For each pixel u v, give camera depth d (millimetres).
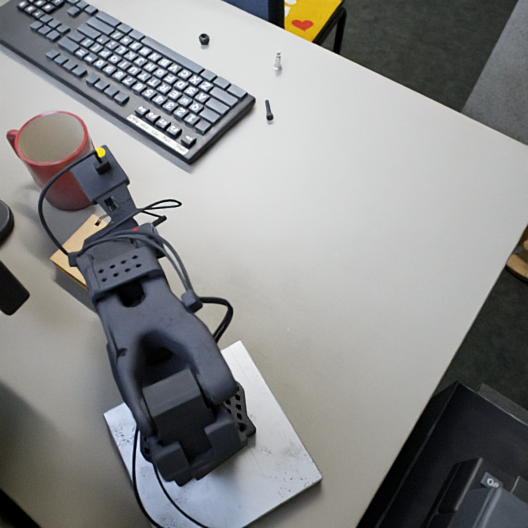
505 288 1378
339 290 565
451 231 601
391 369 523
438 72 1772
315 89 711
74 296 562
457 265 579
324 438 491
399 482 606
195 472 385
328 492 468
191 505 448
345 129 676
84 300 560
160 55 711
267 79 720
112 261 353
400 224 605
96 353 531
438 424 631
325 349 533
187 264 581
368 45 1838
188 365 337
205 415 283
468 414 637
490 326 1327
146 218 610
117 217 430
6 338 539
